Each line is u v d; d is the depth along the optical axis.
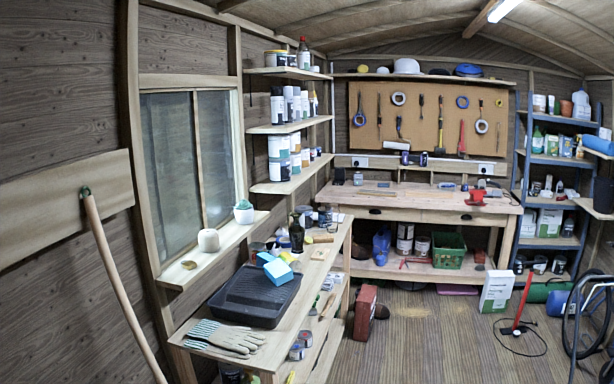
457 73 2.580
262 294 1.326
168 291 1.167
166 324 1.081
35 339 0.615
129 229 0.975
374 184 3.094
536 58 2.423
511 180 2.770
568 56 1.997
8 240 0.521
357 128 3.131
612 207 1.743
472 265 2.772
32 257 0.635
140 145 0.942
